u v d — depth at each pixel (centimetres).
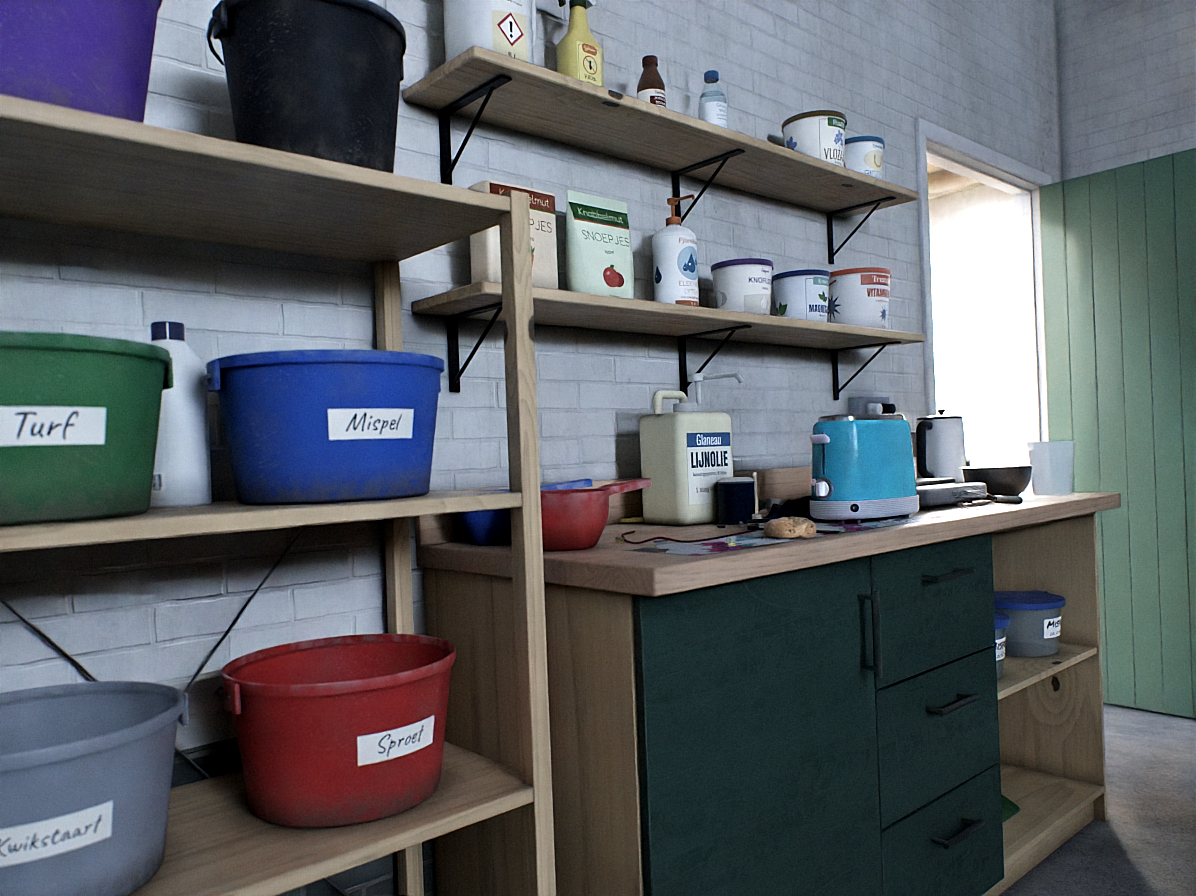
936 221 912.9
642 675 126.1
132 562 136.4
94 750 96.1
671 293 198.0
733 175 223.1
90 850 97.3
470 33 160.9
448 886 165.6
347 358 117.2
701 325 201.4
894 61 291.1
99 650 133.1
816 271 225.3
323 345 157.8
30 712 118.9
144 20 109.5
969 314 890.3
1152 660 337.9
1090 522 245.7
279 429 117.9
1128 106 362.3
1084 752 248.6
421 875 162.1
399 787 122.7
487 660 154.0
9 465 93.5
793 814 148.3
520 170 187.9
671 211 202.5
